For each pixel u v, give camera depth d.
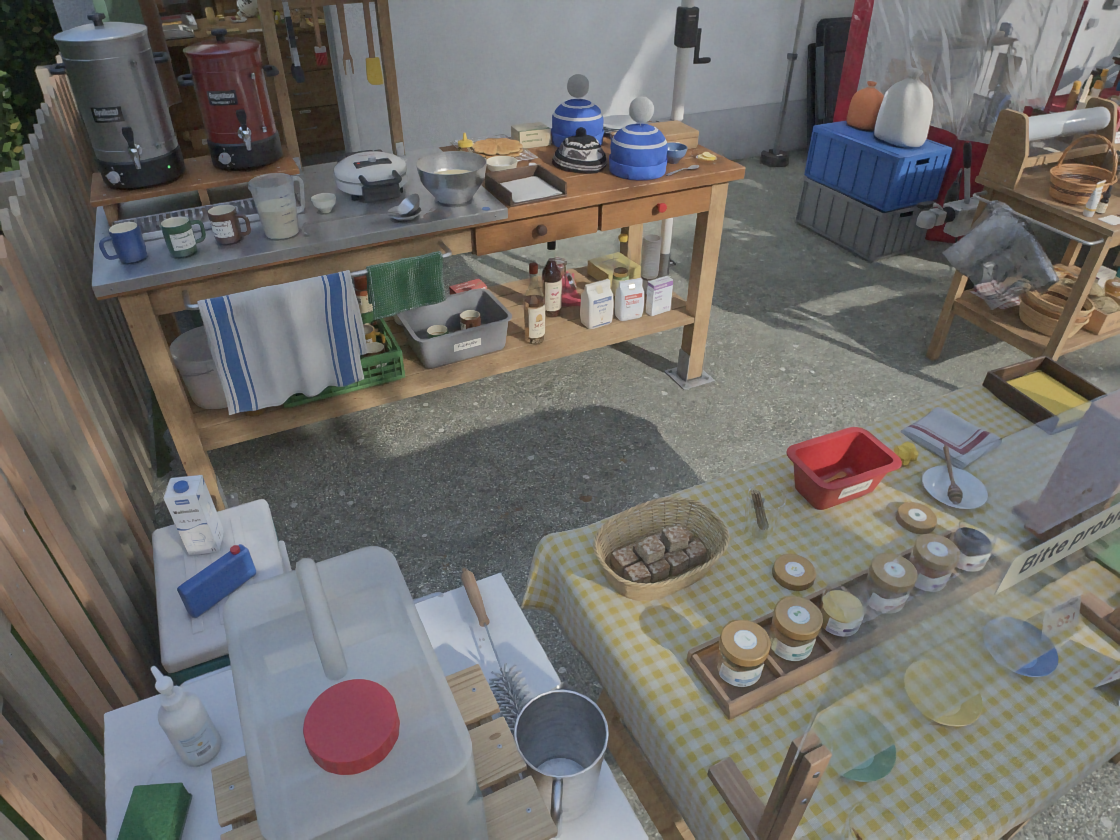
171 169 2.106
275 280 2.050
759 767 0.970
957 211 3.205
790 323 3.407
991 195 2.712
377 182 2.132
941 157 3.744
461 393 2.949
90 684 1.276
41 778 0.968
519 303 2.922
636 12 4.337
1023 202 2.614
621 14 4.304
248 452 2.652
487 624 1.176
